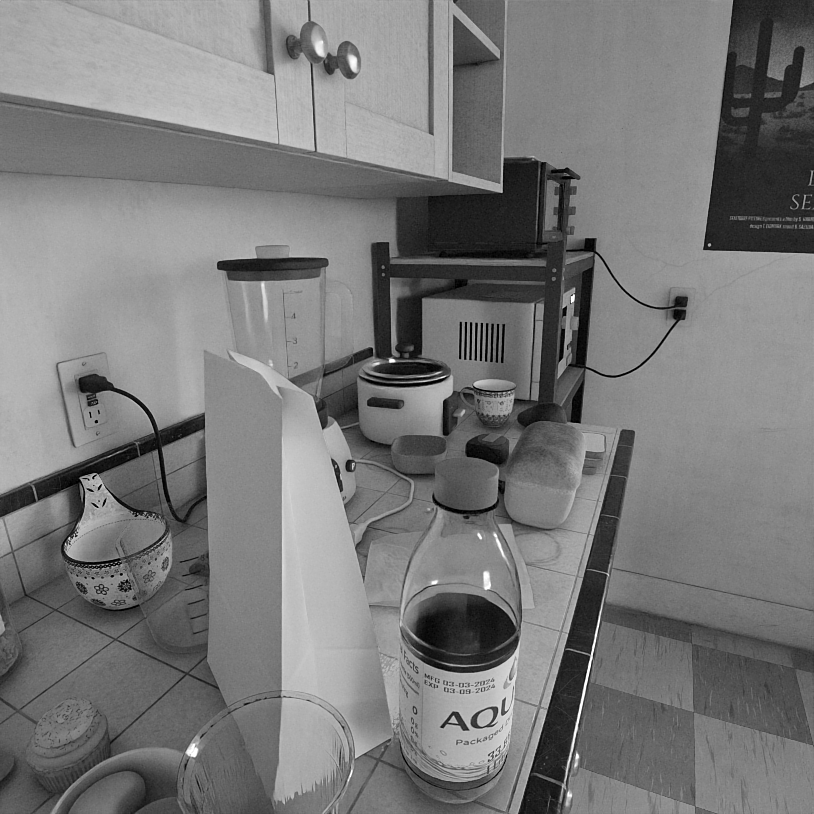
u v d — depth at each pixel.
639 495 1.821
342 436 0.843
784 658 1.675
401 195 1.167
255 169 0.647
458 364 1.406
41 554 0.652
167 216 0.781
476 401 1.167
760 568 1.711
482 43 0.947
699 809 1.230
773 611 1.712
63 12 0.298
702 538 1.767
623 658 1.710
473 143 1.108
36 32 0.286
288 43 0.472
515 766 0.424
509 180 1.223
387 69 0.655
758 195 1.437
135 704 0.486
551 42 1.551
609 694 1.574
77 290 0.670
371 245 1.333
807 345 1.487
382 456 1.036
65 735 0.395
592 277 1.640
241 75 0.431
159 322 0.792
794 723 1.442
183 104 0.384
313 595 0.409
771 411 1.574
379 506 0.847
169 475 0.826
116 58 0.332
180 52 0.375
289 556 0.373
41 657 0.540
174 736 0.453
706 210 1.504
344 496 0.829
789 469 1.595
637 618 1.888
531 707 0.480
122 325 0.736
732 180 1.455
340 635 0.414
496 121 1.076
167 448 0.817
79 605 0.621
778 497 1.630
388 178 0.794
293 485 0.387
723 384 1.612
